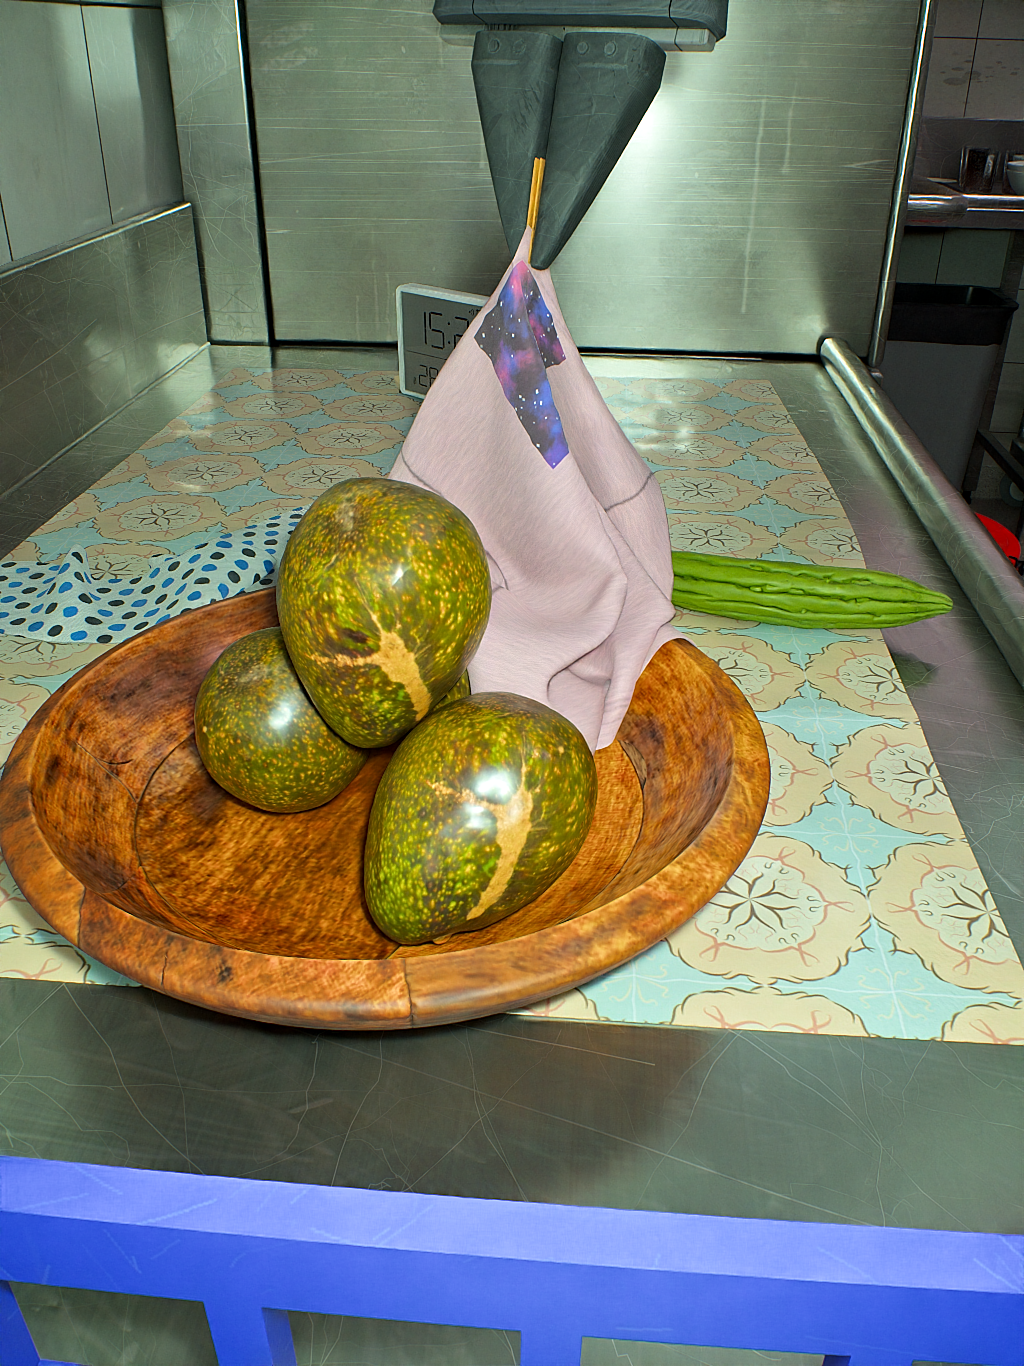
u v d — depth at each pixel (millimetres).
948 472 2811
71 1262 219
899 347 2657
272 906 414
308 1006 316
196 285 1186
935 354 2658
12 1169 220
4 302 806
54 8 903
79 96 957
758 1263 204
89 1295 299
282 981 322
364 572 351
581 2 419
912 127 1074
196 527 770
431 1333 291
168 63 1103
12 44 844
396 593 352
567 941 336
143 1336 289
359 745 400
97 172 1001
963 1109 354
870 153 1089
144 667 498
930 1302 202
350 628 357
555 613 511
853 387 1016
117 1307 296
